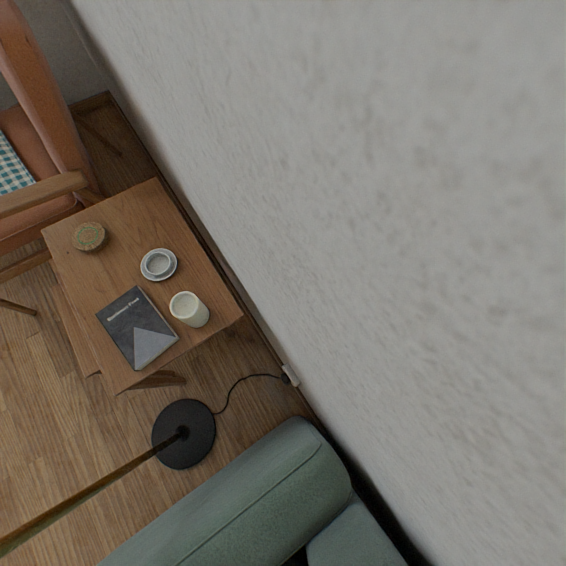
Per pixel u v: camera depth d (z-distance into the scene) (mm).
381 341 168
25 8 1190
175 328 724
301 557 668
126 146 1559
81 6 586
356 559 416
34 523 399
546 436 93
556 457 94
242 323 850
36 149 1015
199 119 257
